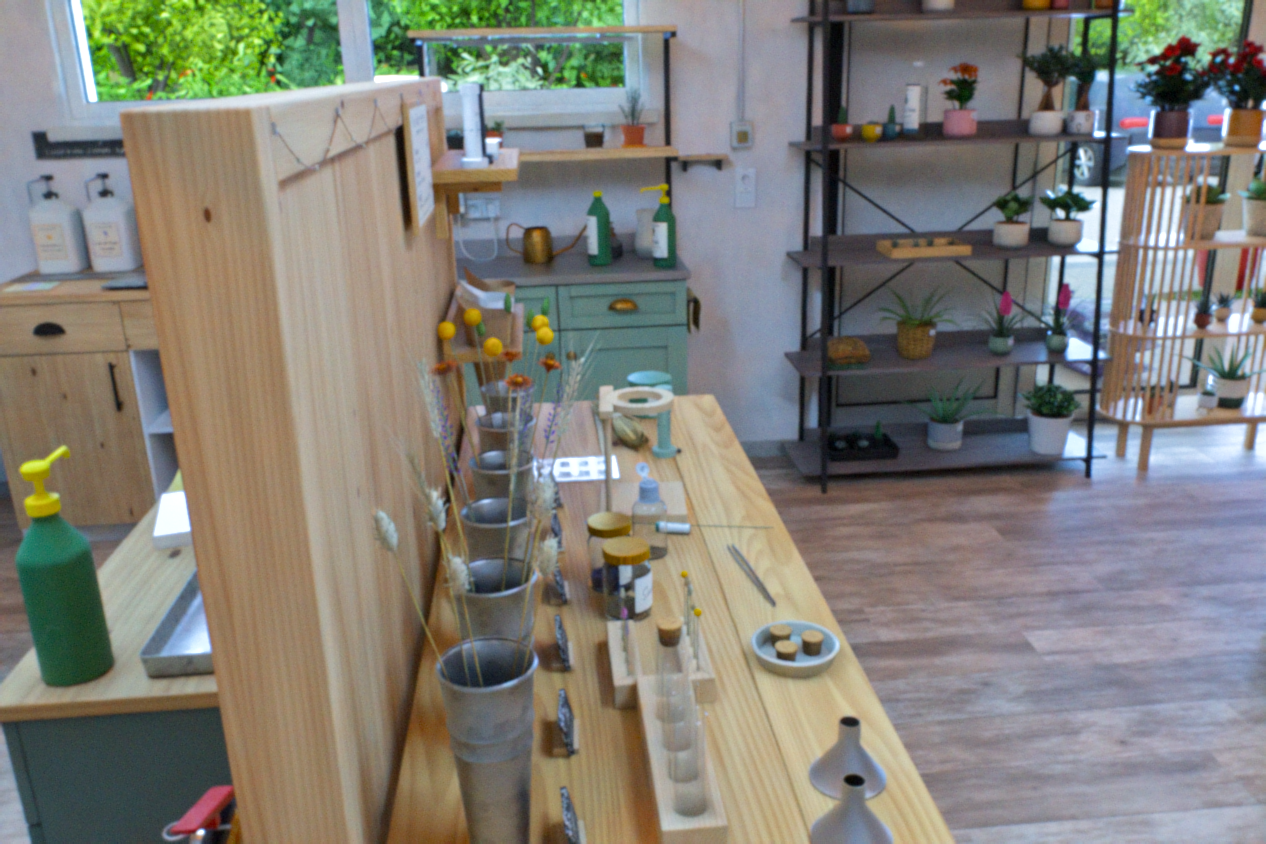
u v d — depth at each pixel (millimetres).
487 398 1497
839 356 4061
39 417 3627
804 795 1004
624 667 1167
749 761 1054
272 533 738
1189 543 3604
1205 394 4192
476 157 1660
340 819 815
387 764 1074
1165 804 2366
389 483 1183
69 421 3640
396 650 1170
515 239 4067
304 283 816
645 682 1119
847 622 3159
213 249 675
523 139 4005
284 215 764
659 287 3746
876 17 3754
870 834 921
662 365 3845
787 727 1107
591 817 982
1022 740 2598
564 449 1918
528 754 895
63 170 3894
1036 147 4402
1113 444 4523
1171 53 3703
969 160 4410
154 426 3716
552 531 1501
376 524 824
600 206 3804
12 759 1343
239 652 763
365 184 1127
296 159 757
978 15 3783
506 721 861
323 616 767
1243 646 2979
